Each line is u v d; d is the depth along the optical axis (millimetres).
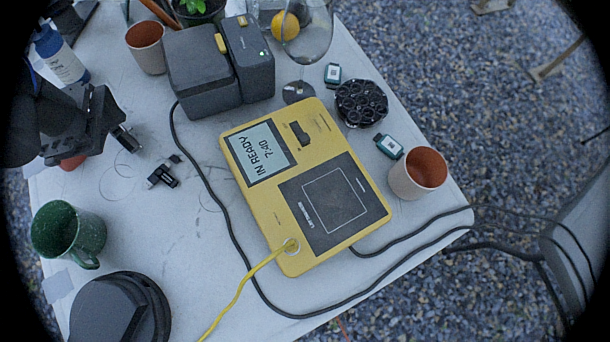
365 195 413
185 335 380
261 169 409
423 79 1601
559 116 1659
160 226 433
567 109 1694
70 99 291
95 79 519
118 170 458
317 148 434
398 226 480
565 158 1530
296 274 362
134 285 361
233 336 388
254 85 486
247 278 292
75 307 336
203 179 464
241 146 419
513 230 505
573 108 1717
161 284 401
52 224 374
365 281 440
